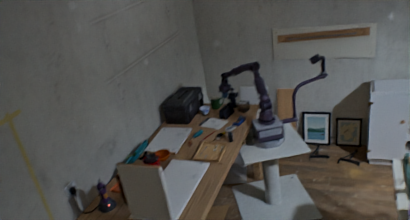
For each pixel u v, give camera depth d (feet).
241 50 12.366
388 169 11.011
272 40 11.834
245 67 9.075
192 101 10.271
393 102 10.130
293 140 9.461
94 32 7.698
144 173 6.329
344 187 10.599
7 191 5.875
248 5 11.587
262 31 11.813
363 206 9.822
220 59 12.795
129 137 9.023
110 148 8.331
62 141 6.951
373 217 9.427
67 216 7.136
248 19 11.793
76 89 7.255
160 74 10.355
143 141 9.303
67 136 7.068
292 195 10.564
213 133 9.459
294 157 12.283
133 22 9.026
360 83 11.479
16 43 5.943
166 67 10.670
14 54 5.915
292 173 11.538
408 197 6.435
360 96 11.667
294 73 12.084
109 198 7.423
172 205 7.087
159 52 10.263
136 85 9.238
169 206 6.541
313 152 12.257
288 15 11.296
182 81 11.685
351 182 10.745
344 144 12.394
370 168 11.179
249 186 11.218
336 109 12.147
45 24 6.483
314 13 11.002
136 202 6.760
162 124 10.354
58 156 6.868
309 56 11.578
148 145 9.296
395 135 10.539
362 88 11.529
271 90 12.656
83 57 7.412
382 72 11.096
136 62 9.205
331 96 12.002
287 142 9.420
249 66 8.939
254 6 11.535
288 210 10.050
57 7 6.729
